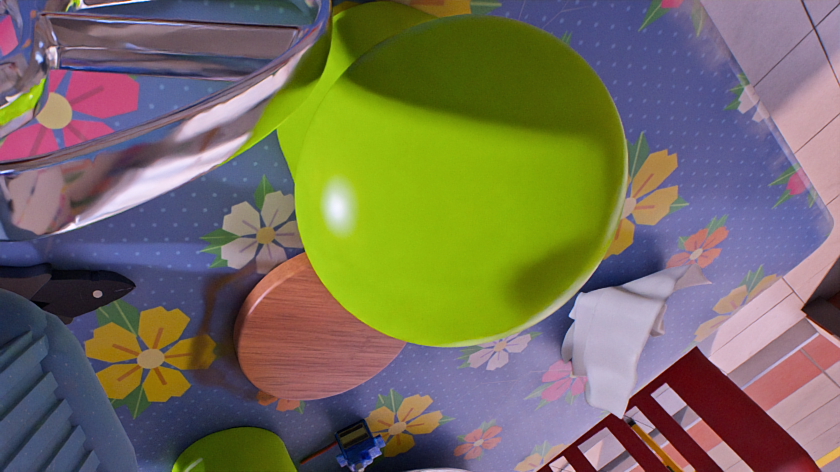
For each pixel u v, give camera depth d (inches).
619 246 13.19
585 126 5.56
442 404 15.54
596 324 13.43
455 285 6.01
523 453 18.77
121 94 8.11
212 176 9.31
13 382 3.31
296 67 3.83
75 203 2.92
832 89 52.85
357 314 6.75
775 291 73.56
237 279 10.83
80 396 3.85
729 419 31.71
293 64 3.78
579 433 18.91
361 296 6.51
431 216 5.87
